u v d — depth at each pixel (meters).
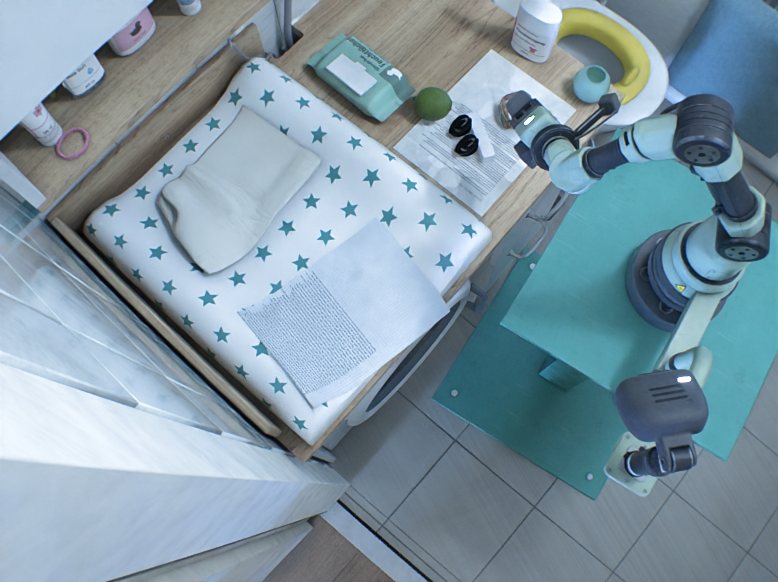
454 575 1.899
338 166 1.208
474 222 1.161
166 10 0.913
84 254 1.114
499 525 1.938
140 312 1.087
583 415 2.015
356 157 1.194
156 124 1.203
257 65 1.247
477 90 1.315
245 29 1.240
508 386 2.040
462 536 1.930
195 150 1.248
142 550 0.463
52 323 0.461
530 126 0.946
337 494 1.788
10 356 0.309
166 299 1.121
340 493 1.864
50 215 1.135
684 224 1.095
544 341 1.168
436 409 2.034
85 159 0.847
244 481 0.600
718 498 1.954
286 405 1.072
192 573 0.795
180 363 1.018
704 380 0.831
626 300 1.188
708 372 0.840
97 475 0.298
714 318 1.179
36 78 0.626
